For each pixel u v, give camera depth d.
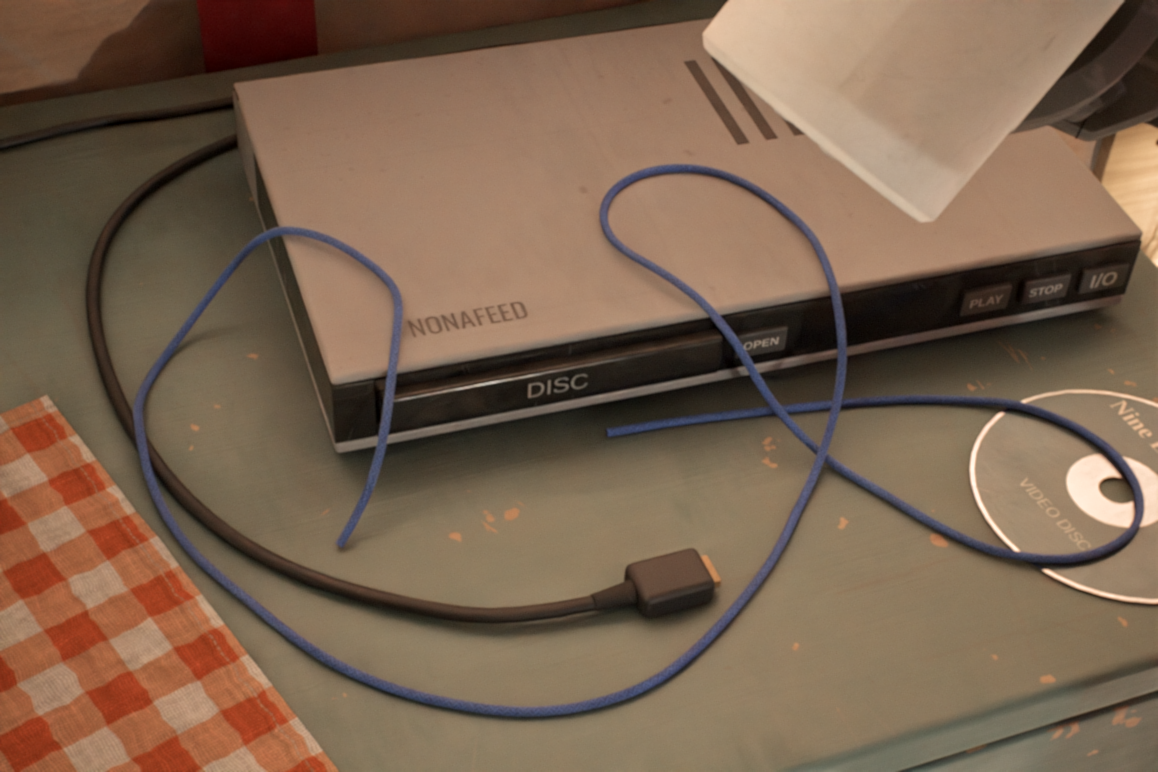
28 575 0.677
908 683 0.662
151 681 0.645
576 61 0.863
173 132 0.887
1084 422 0.767
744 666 0.664
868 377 0.782
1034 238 0.781
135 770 0.617
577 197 0.786
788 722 0.647
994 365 0.792
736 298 0.742
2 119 0.888
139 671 0.647
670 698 0.652
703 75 0.860
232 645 0.658
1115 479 0.745
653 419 0.757
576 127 0.824
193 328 0.784
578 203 0.783
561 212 0.778
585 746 0.635
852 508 0.725
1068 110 0.451
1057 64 0.376
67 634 0.658
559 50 0.870
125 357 0.768
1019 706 0.661
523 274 0.746
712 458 0.742
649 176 0.800
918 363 0.791
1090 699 0.677
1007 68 0.366
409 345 0.711
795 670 0.664
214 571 0.680
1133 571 0.706
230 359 0.771
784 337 0.756
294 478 0.722
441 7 0.976
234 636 0.663
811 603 0.688
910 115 0.364
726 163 0.810
